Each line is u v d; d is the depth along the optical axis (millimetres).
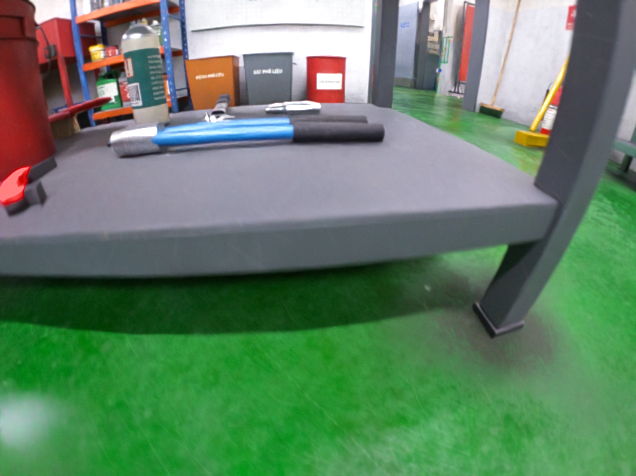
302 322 290
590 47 122
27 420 134
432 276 356
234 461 158
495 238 182
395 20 512
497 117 2065
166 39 1362
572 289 311
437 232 168
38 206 158
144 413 180
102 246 136
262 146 276
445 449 165
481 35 1971
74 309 268
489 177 214
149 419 176
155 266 150
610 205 584
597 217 513
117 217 145
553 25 1405
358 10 1739
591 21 113
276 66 1587
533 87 1784
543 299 302
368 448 172
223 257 153
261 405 204
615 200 621
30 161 262
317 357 251
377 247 167
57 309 261
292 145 278
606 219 505
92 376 198
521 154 996
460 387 214
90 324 253
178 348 247
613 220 501
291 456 166
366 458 165
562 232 186
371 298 323
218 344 258
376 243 165
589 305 279
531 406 183
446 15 3885
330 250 162
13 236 119
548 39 1496
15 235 120
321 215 151
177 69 1792
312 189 181
